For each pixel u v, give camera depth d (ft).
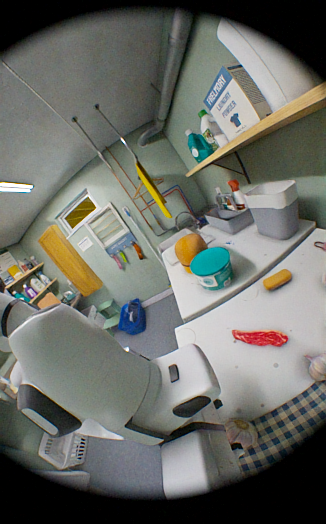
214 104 1.003
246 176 2.171
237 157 2.041
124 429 0.166
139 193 4.792
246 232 1.873
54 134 2.095
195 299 1.493
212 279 1.291
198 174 4.143
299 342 0.455
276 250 1.182
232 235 2.086
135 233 5.544
